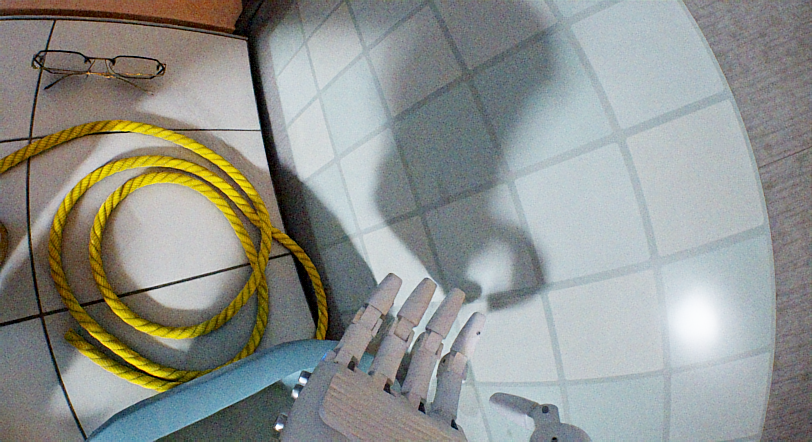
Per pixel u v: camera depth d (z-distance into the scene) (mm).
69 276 140
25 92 121
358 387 90
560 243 158
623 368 136
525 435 183
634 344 132
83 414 113
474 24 169
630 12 108
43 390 96
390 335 149
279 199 351
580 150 144
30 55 122
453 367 154
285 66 310
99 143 179
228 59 304
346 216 273
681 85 101
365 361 194
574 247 153
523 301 177
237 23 316
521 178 169
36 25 122
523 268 175
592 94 134
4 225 103
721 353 95
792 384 59
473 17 168
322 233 301
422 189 216
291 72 304
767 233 78
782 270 72
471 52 174
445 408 126
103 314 154
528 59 152
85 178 159
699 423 99
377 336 272
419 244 225
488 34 164
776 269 75
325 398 74
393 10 206
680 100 103
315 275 309
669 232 117
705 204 102
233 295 246
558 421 93
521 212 172
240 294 242
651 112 115
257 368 139
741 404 81
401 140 221
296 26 290
